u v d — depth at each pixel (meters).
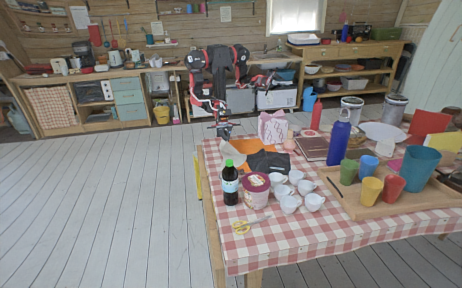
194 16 3.455
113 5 3.212
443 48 2.902
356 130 1.403
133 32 3.405
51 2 3.084
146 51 3.554
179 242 1.794
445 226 0.956
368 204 0.976
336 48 3.565
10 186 2.415
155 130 3.392
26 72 3.215
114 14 3.216
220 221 0.951
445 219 0.938
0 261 1.728
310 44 3.481
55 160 2.803
